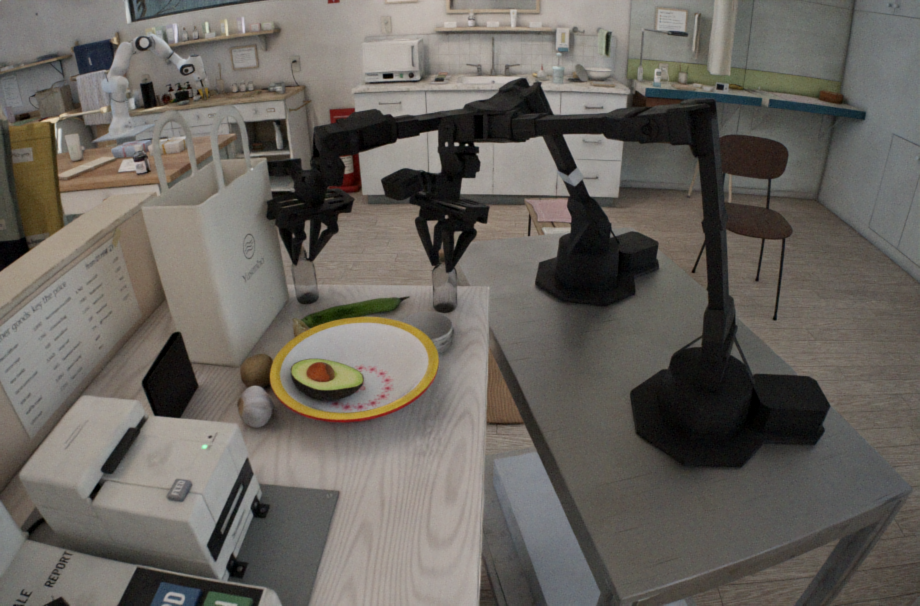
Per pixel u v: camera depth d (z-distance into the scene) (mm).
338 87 3996
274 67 3936
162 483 455
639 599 546
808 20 3346
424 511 565
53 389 674
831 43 3402
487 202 3921
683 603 1100
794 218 3698
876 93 3132
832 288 2791
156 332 875
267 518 553
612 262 1063
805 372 2165
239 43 3845
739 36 3493
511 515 1383
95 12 3718
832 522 585
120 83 3126
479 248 1280
